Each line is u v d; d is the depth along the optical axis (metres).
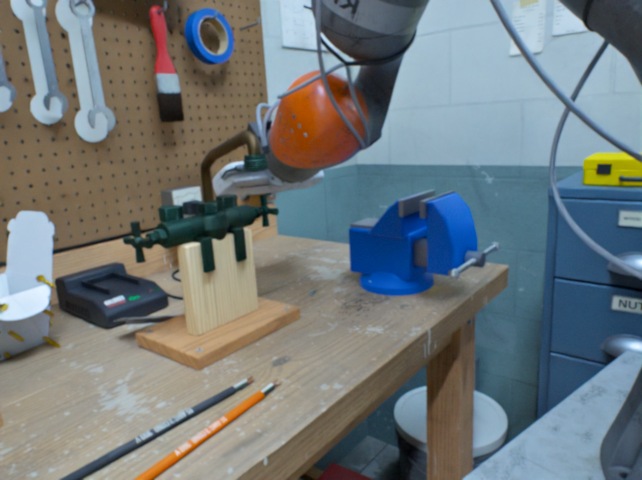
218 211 0.695
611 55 1.151
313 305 0.827
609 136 0.389
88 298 0.796
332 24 0.570
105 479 0.442
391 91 0.704
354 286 0.908
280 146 0.727
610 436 0.519
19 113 0.832
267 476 0.468
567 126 1.242
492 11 1.293
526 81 1.278
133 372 0.635
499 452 0.550
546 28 1.223
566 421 0.596
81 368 0.655
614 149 1.189
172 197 1.016
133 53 0.978
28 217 0.763
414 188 1.550
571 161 1.254
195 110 1.107
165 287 0.969
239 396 0.564
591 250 0.923
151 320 0.752
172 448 0.480
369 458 1.784
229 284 0.720
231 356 0.663
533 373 1.440
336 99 0.646
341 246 1.199
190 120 1.099
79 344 0.730
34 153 0.856
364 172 1.655
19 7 0.815
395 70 0.664
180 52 1.061
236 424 0.512
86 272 0.874
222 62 1.152
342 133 0.663
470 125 1.395
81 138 0.919
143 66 0.998
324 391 0.564
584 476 0.506
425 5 0.570
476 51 1.340
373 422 1.880
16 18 0.813
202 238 0.671
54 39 0.862
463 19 1.343
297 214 1.453
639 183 0.889
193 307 0.675
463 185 1.447
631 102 1.147
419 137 1.501
